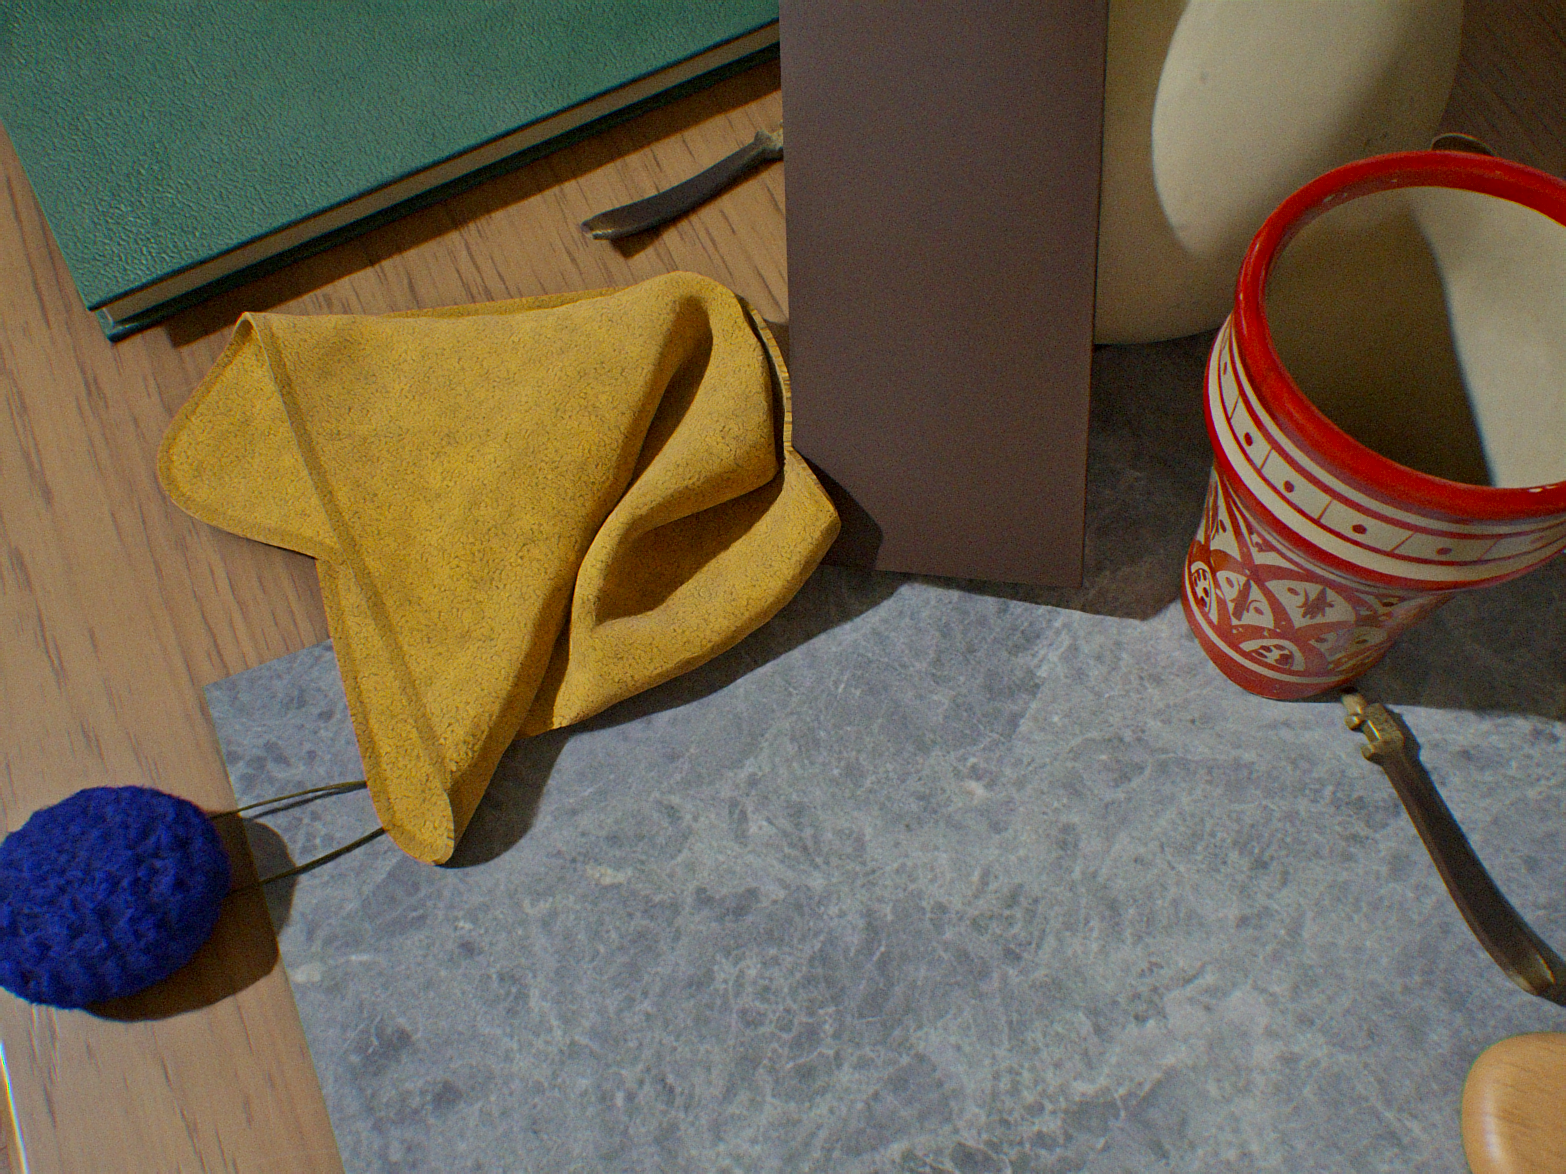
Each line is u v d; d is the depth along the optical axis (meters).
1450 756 0.373
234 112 0.444
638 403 0.392
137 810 0.350
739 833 0.366
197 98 0.446
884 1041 0.345
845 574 0.396
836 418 0.376
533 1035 0.347
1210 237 0.354
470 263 0.444
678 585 0.388
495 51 0.453
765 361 0.399
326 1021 0.349
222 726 0.380
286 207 0.428
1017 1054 0.344
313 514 0.397
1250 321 0.287
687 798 0.370
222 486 0.410
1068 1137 0.336
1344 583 0.312
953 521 0.377
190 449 0.415
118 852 0.342
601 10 0.459
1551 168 0.455
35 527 0.408
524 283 0.441
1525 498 0.269
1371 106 0.348
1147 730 0.377
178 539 0.406
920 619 0.390
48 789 0.377
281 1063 0.348
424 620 0.380
